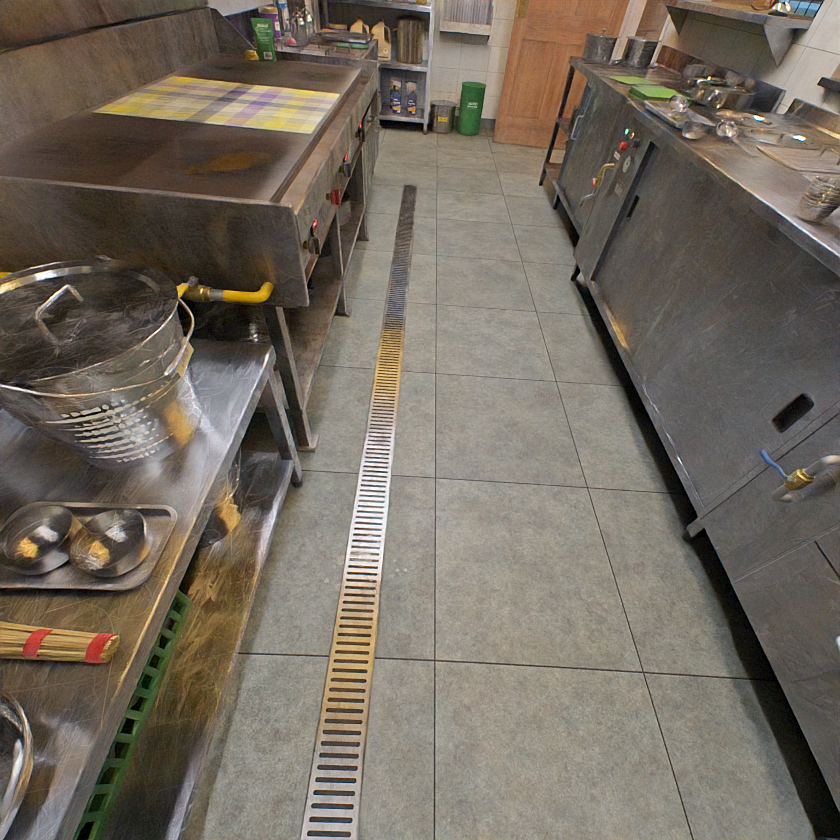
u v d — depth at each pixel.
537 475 1.489
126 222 0.868
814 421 0.921
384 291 2.255
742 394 1.124
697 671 1.103
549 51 3.767
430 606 1.159
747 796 0.942
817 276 0.938
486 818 0.887
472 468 1.489
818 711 0.859
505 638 1.119
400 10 3.983
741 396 1.126
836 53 1.671
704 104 1.998
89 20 1.296
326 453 1.488
